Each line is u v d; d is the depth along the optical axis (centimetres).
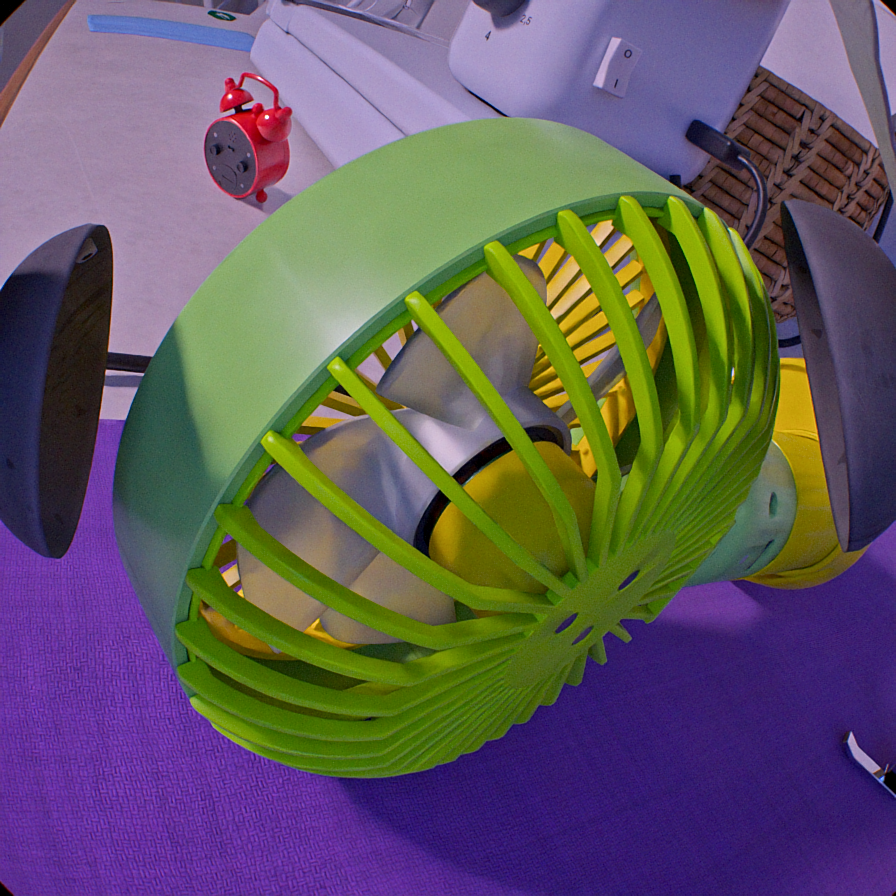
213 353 7.5
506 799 13.7
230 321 7.5
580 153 8.5
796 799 16.4
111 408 17.9
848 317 5.9
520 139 8.4
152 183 29.7
